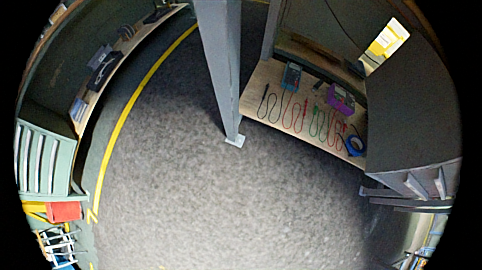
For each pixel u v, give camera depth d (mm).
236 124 530
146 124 795
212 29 134
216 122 797
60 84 409
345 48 477
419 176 134
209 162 743
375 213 630
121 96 859
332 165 737
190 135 778
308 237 631
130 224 628
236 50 189
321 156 751
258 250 620
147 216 654
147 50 988
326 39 501
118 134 778
